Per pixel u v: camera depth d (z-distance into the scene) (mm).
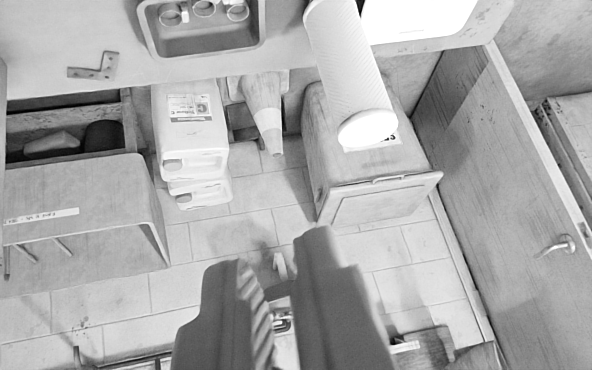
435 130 2509
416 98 2632
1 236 562
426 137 2625
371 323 94
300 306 107
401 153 2136
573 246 1661
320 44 634
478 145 2139
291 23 708
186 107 1972
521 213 1923
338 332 95
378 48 800
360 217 2310
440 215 2534
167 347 2161
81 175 1811
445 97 2349
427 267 2417
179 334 112
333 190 2006
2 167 596
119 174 1824
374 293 2338
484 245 2240
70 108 1956
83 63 695
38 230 1700
